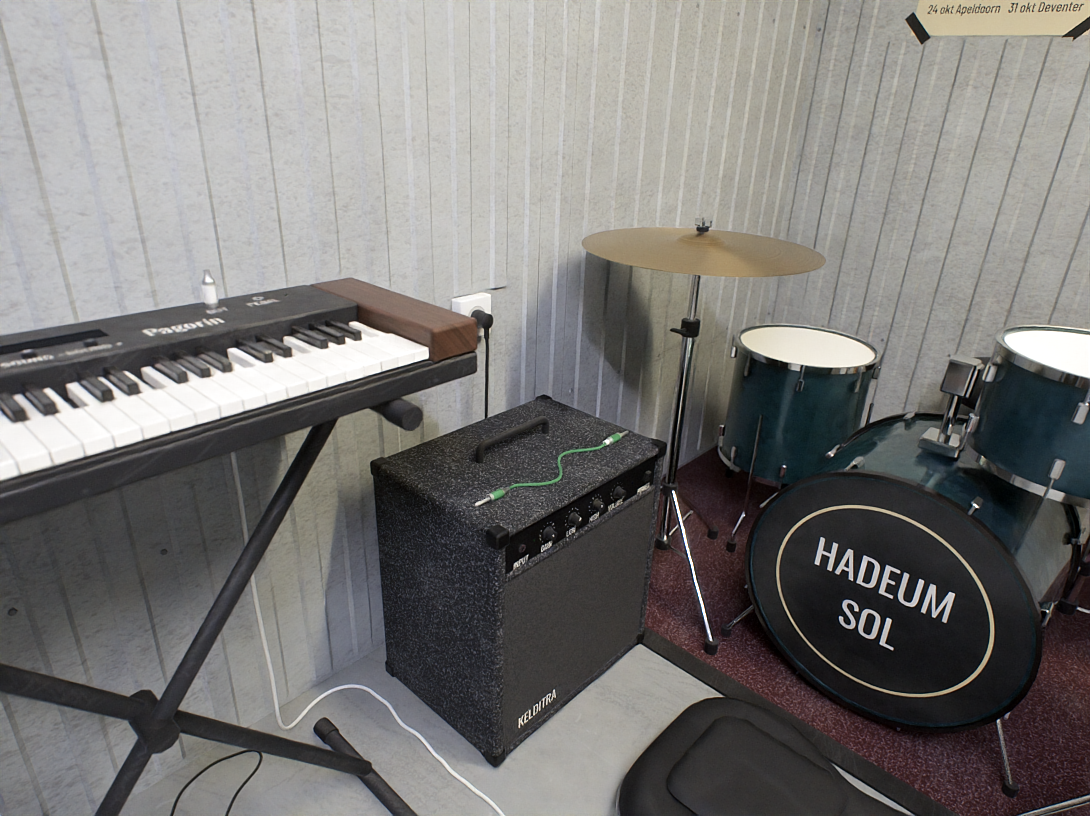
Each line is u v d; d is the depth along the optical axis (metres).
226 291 1.080
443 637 1.288
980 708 1.260
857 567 1.342
